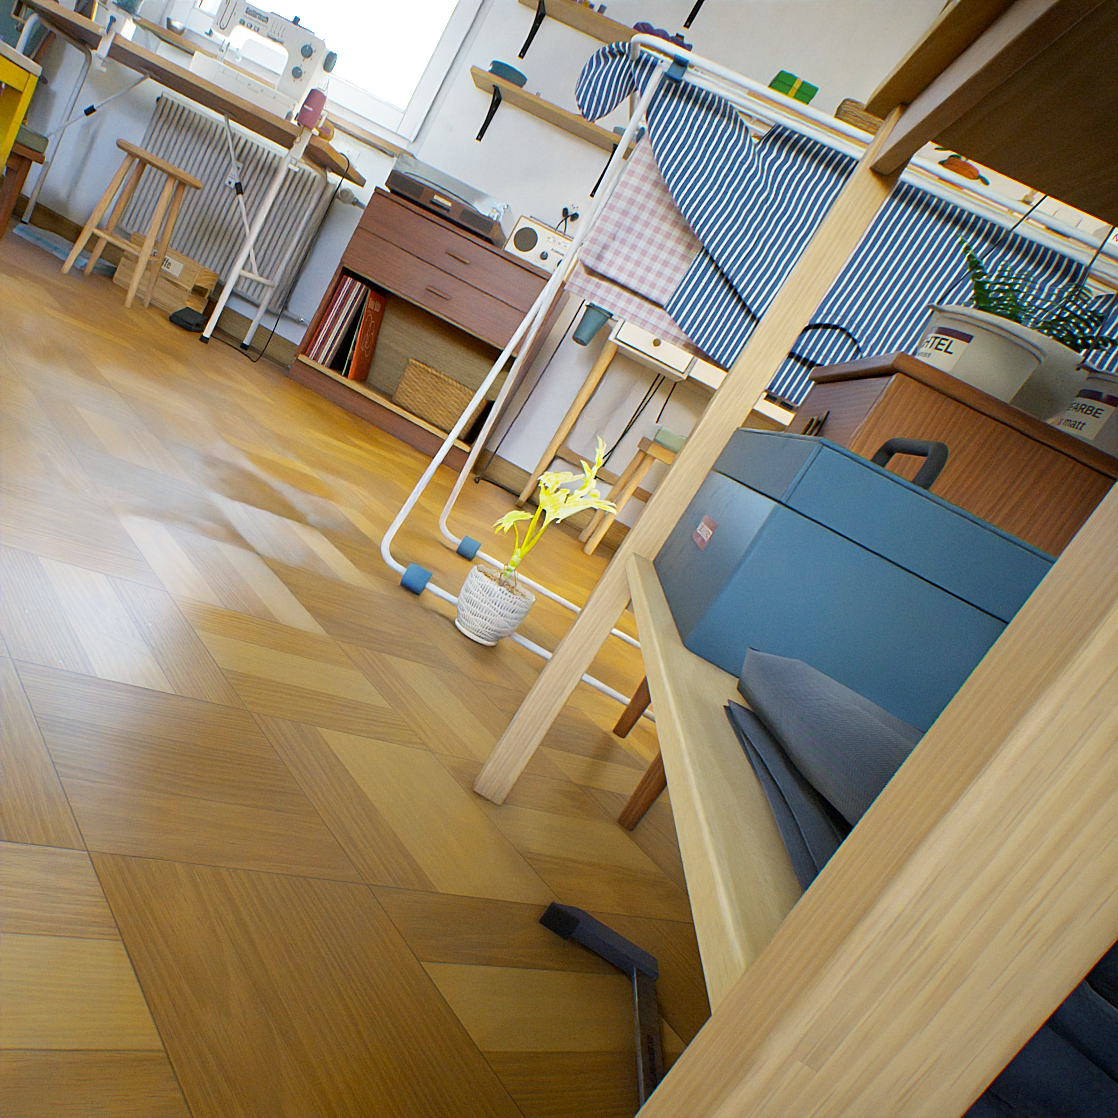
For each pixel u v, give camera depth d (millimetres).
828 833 393
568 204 3925
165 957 664
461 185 4026
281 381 3717
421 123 4032
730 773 445
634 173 1933
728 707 553
